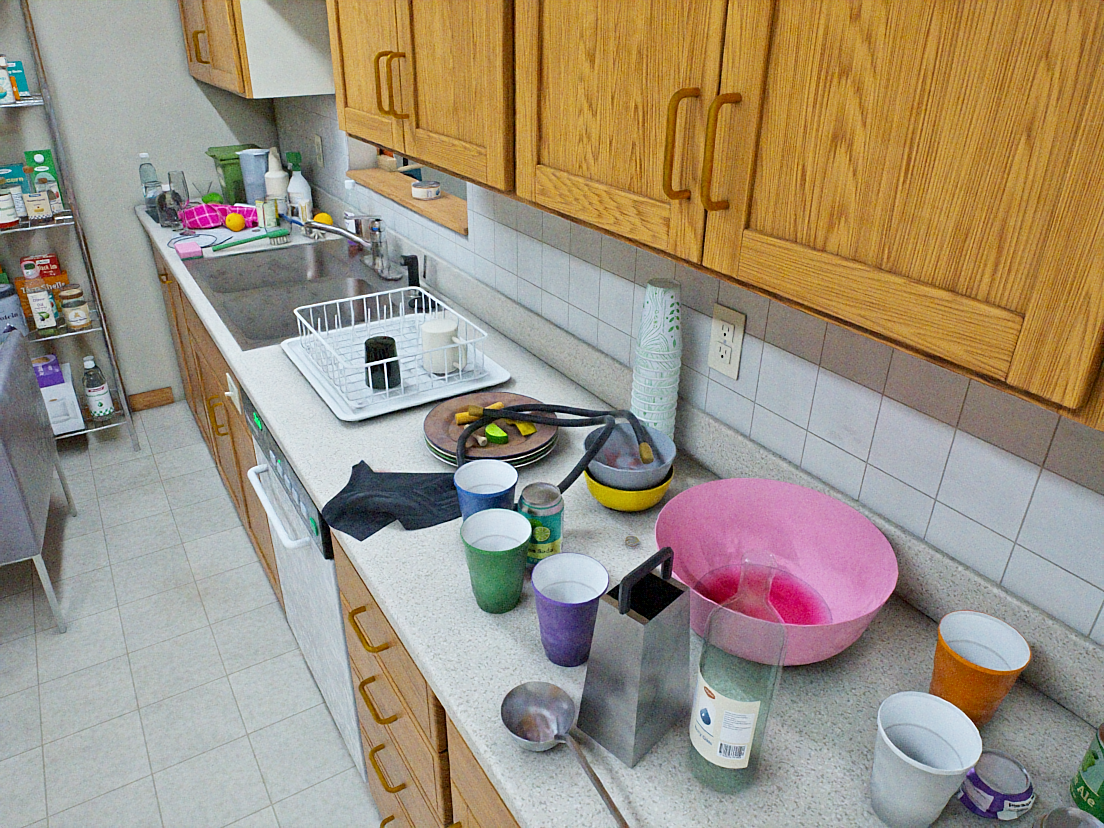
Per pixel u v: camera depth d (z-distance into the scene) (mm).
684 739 864
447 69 1202
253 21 2326
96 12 2826
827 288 679
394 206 2369
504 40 1036
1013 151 525
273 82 2425
